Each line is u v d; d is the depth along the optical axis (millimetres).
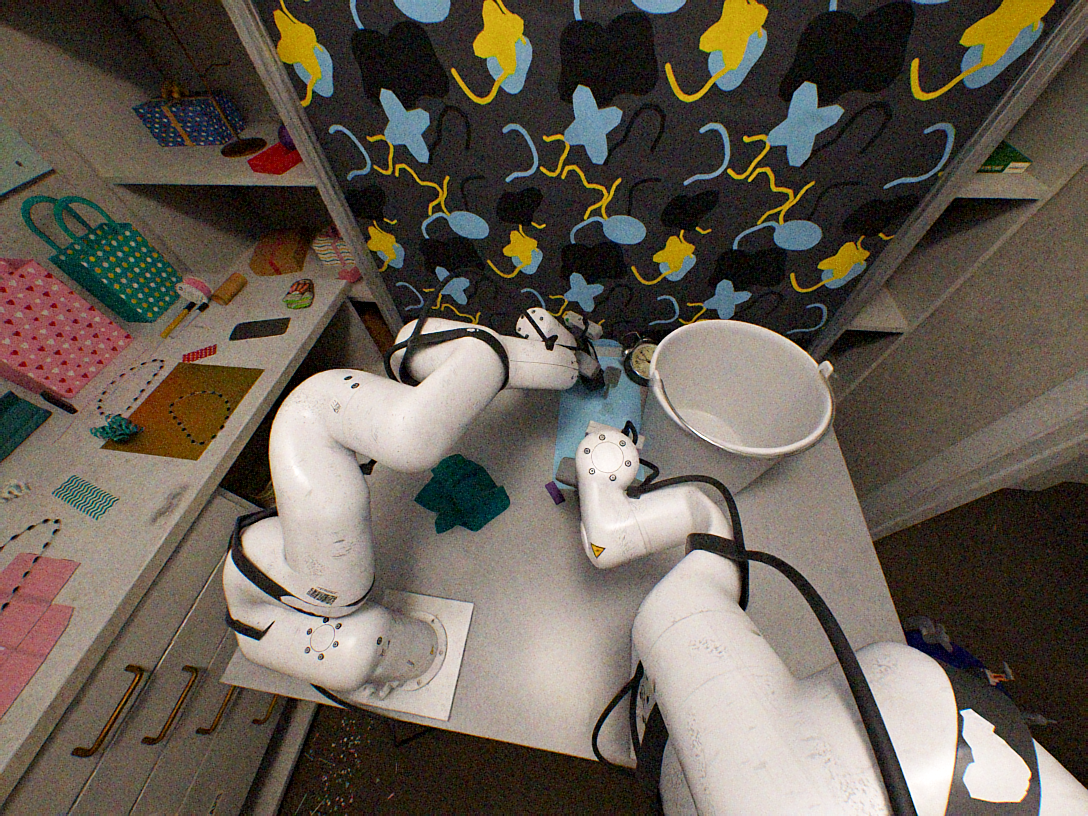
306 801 1108
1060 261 703
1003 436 762
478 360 392
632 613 710
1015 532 1438
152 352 939
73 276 892
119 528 673
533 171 744
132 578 621
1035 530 1439
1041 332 723
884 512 1058
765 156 667
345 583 391
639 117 647
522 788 1102
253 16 603
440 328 417
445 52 614
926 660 169
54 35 856
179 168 970
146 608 652
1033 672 1194
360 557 399
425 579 764
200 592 750
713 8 531
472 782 1114
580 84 622
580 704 636
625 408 979
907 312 1004
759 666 205
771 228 767
